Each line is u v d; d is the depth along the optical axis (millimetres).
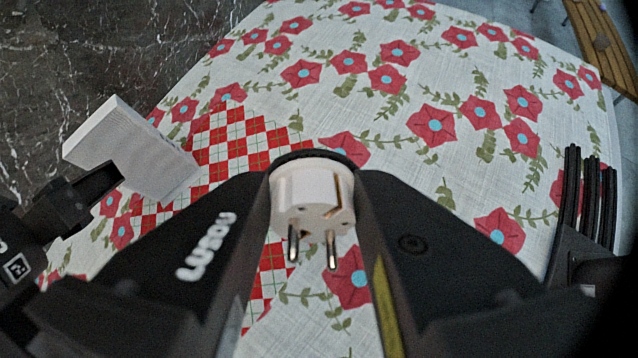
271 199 110
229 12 541
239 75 471
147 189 326
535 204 208
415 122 320
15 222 100
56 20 264
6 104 245
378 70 386
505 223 214
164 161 315
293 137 360
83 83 346
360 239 80
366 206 73
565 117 238
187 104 470
